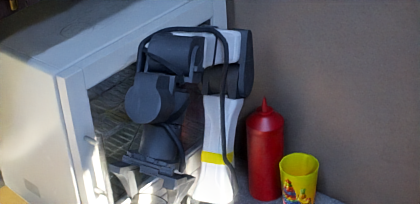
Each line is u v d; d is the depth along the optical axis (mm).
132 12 1344
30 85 1229
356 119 1417
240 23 1510
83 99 1196
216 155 1306
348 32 1335
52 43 1256
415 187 1391
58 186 1330
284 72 1490
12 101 1302
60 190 1332
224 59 1190
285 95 1518
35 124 1280
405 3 1224
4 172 1474
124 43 1240
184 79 1058
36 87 1218
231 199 1348
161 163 1053
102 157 1211
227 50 1180
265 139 1469
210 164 1313
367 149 1432
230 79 1286
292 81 1486
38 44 1257
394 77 1311
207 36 1144
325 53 1395
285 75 1492
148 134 1067
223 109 1244
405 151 1369
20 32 1305
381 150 1409
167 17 1319
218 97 1299
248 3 1470
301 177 1420
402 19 1243
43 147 1300
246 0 1470
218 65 1300
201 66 1083
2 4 1034
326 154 1515
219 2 1410
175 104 1060
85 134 1224
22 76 1234
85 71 1180
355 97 1394
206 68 1186
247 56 1279
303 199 1455
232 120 1311
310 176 1426
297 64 1456
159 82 1002
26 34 1296
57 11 1374
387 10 1256
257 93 1571
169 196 1081
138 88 1001
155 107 992
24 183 1429
